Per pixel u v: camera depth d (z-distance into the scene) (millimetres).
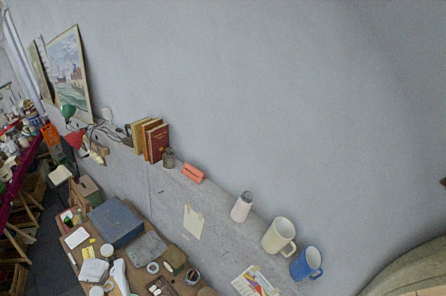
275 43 152
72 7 598
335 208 213
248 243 467
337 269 216
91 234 1199
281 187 378
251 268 494
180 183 680
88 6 523
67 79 1205
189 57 403
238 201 477
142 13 388
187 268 909
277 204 414
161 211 949
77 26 704
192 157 680
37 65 1674
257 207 497
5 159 2063
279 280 384
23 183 2922
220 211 560
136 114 850
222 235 575
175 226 889
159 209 959
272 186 407
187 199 672
